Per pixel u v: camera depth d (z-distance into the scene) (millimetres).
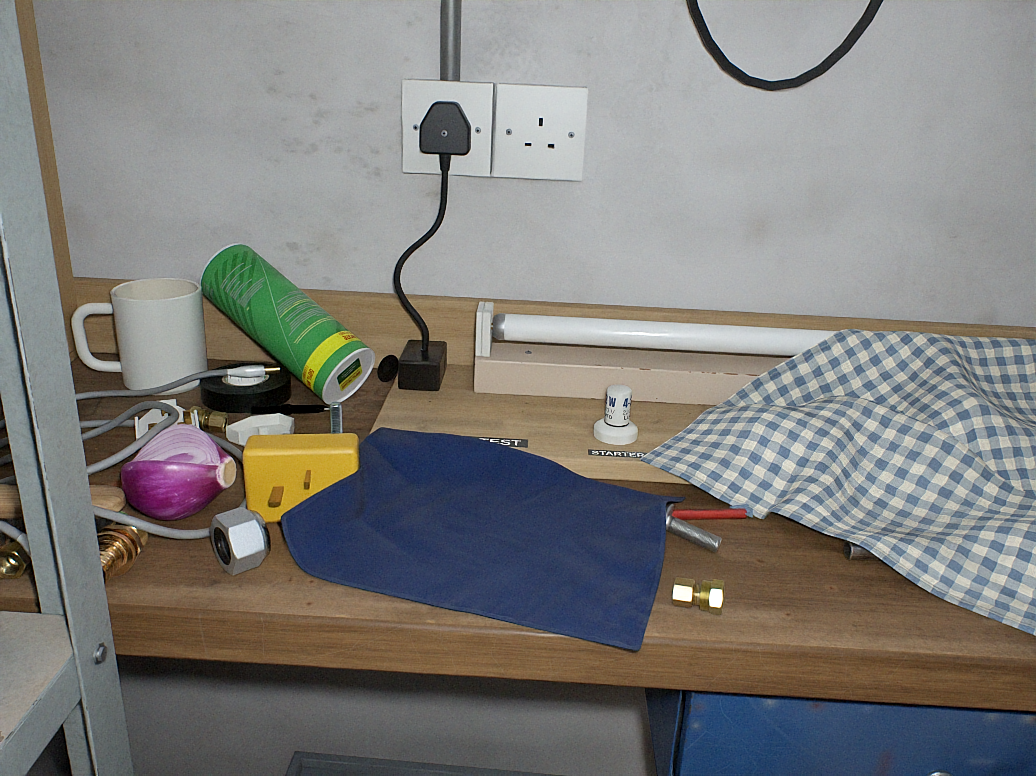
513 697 1137
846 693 538
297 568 584
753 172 881
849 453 712
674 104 860
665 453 725
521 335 826
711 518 666
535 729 1155
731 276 921
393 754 1180
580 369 820
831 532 626
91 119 888
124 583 560
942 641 540
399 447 716
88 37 859
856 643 535
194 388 862
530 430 760
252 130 886
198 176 905
